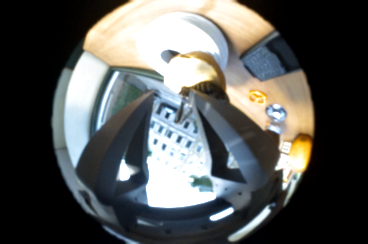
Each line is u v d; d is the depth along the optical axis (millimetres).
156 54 91
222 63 67
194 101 59
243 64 69
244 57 54
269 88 68
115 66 293
